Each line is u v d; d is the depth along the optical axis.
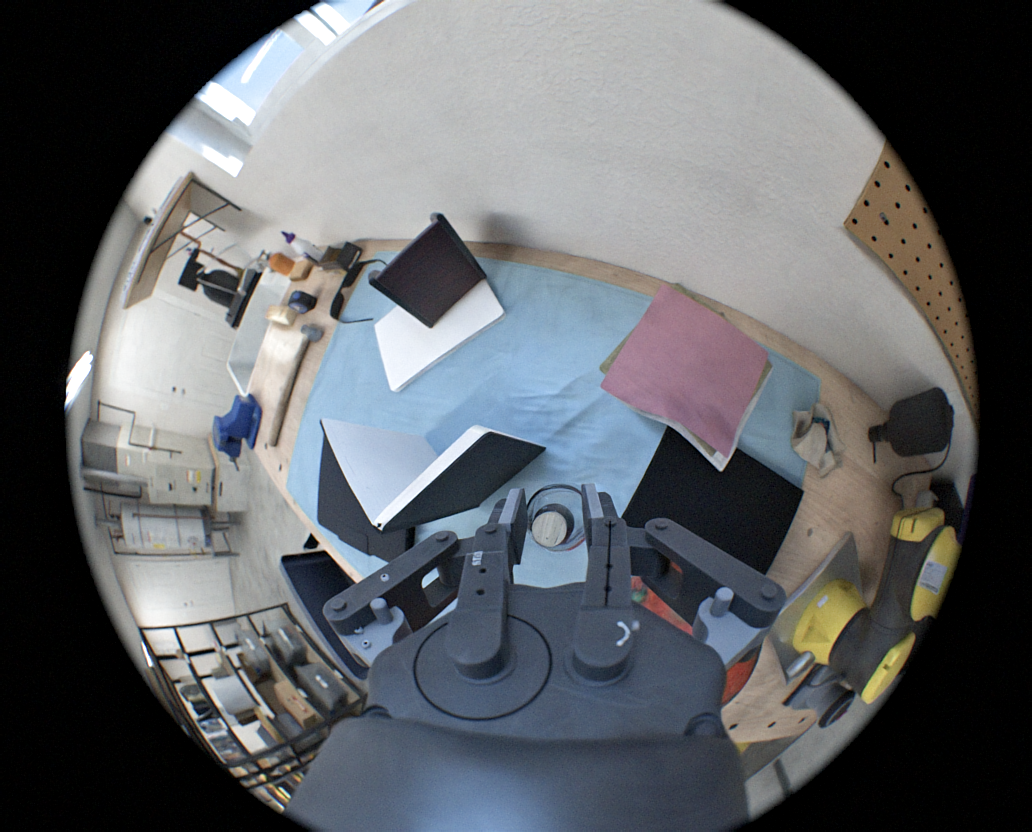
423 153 0.243
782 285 0.208
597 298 0.354
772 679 0.182
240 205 0.381
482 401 0.378
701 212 0.197
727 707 0.197
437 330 0.405
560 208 0.291
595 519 0.106
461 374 0.394
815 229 0.115
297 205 0.405
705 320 0.305
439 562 0.091
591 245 0.341
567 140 0.183
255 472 2.055
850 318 0.155
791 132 0.053
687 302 0.315
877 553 0.151
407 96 0.145
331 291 0.544
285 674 1.004
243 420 0.552
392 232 0.485
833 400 0.233
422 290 0.340
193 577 1.580
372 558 0.398
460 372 0.395
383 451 0.279
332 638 0.607
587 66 0.091
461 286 0.379
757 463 0.250
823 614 0.152
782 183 0.104
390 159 0.258
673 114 0.108
